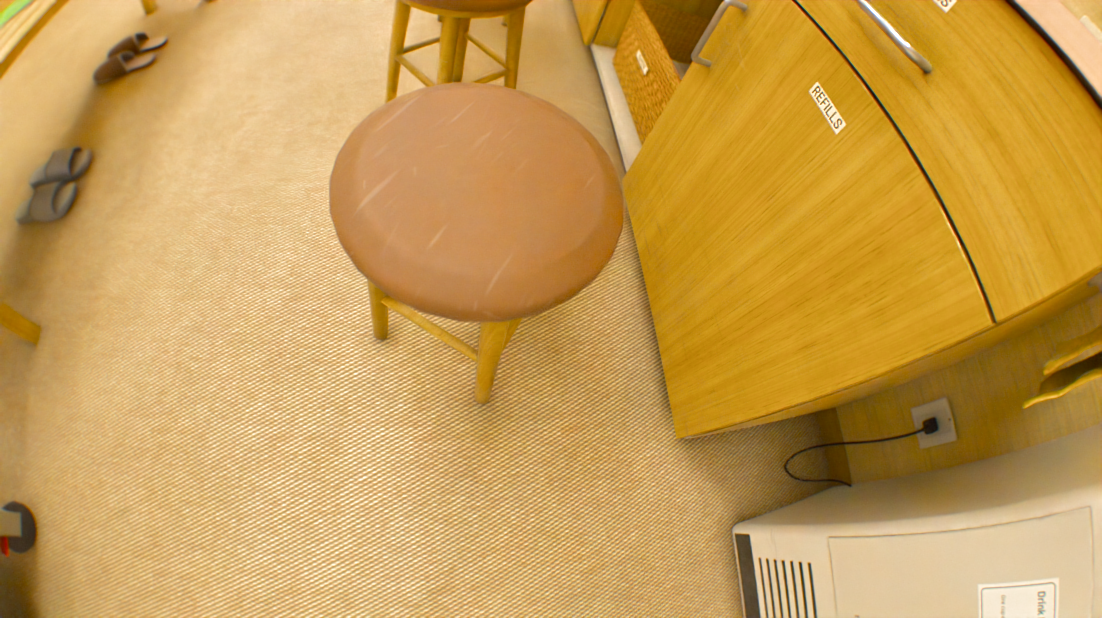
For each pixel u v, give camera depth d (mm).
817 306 405
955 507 327
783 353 454
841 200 369
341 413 603
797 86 409
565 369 752
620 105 995
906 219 298
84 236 518
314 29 951
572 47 1213
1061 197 158
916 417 620
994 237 217
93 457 394
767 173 473
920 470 603
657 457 729
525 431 683
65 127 562
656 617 598
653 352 820
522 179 393
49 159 516
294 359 611
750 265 511
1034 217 182
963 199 241
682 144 655
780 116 441
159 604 349
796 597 505
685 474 729
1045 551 186
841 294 374
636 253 913
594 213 401
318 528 515
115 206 572
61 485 337
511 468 650
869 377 338
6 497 244
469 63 1040
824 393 392
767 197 476
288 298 648
